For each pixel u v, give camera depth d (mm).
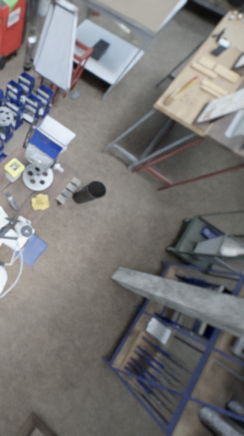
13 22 1982
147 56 2519
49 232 1858
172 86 1388
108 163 2077
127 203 1958
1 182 1079
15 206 995
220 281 1773
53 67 1729
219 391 995
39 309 1673
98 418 1477
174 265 1666
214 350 1052
